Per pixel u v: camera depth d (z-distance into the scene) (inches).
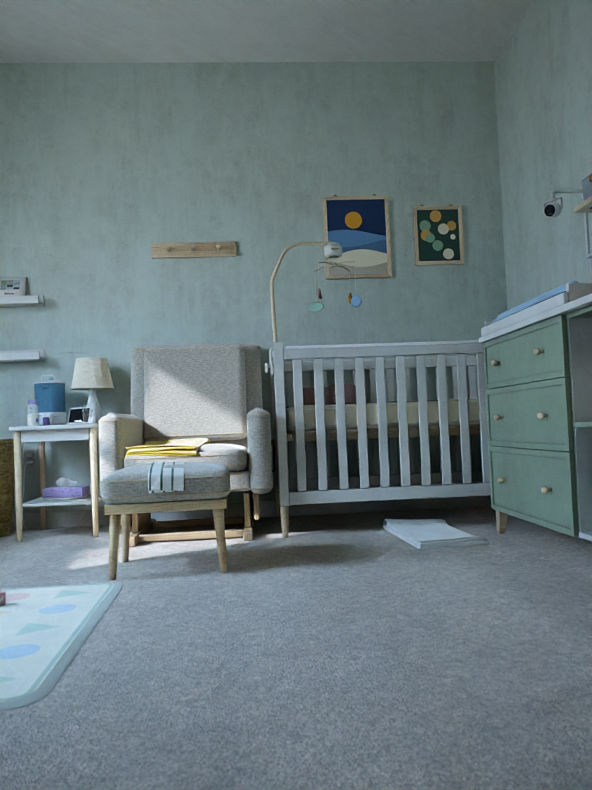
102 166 154.18
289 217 156.54
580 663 55.11
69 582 93.07
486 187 160.06
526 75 143.50
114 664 59.37
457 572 89.60
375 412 125.41
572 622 66.06
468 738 42.97
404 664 56.50
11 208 152.36
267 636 65.54
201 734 45.06
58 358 151.51
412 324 157.32
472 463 156.74
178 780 39.26
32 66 154.17
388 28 146.34
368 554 104.28
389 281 157.43
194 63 156.73
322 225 156.98
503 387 111.18
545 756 40.31
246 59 156.37
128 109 155.19
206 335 153.98
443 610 72.02
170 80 156.16
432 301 157.89
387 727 44.98
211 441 143.59
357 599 77.94
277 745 43.07
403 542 113.39
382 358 125.31
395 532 121.60
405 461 124.70
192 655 60.91
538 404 98.42
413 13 141.31
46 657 61.03
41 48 148.58
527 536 114.30
